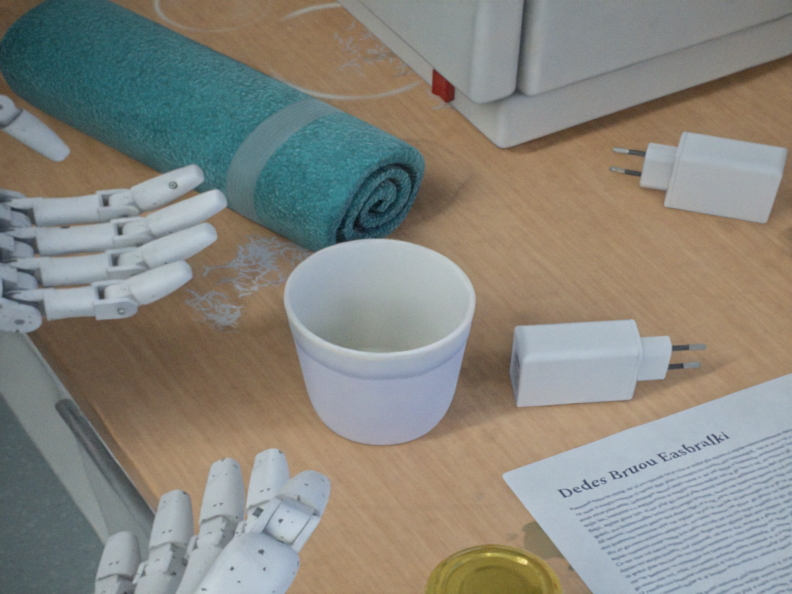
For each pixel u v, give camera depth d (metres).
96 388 0.774
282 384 0.782
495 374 0.794
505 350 0.805
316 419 0.768
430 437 0.763
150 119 0.820
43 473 1.794
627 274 0.848
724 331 0.822
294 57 0.965
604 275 0.847
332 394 0.715
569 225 0.873
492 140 0.893
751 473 0.757
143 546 1.196
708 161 0.845
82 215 0.638
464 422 0.771
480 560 0.647
